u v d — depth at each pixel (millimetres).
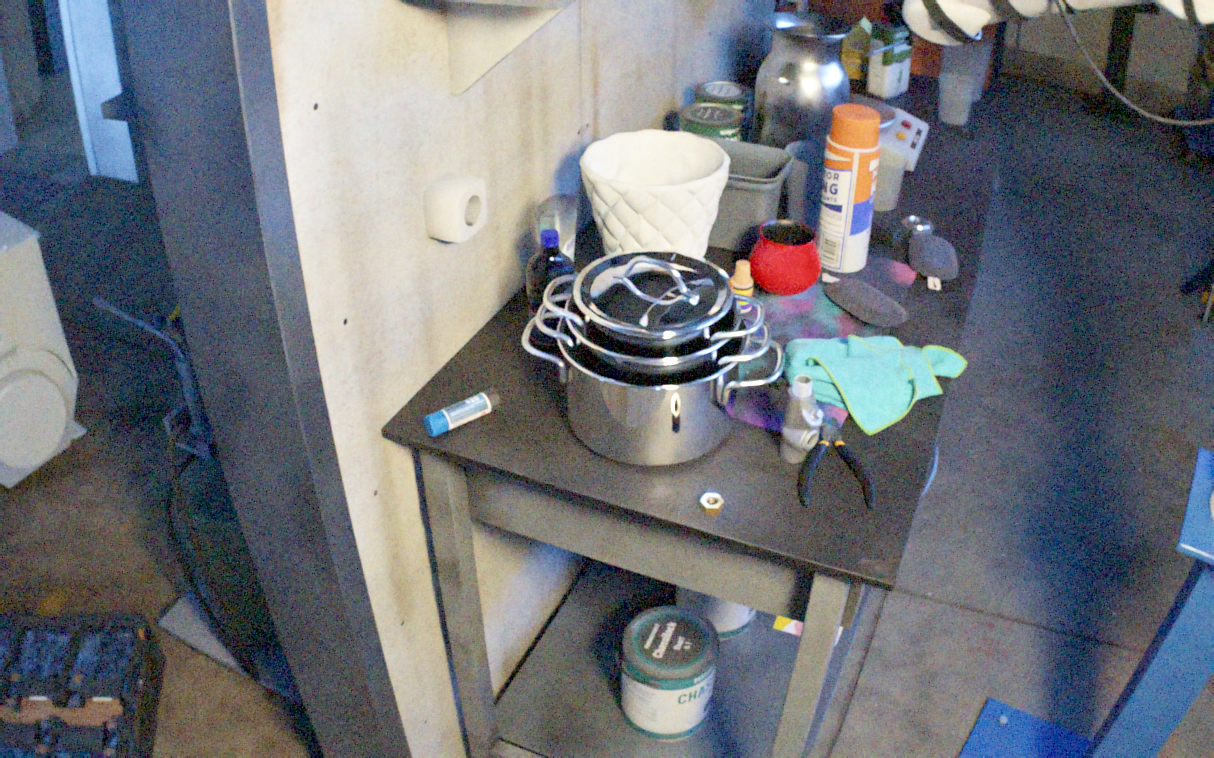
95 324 3070
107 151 4018
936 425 1186
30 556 2180
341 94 960
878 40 2086
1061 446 2526
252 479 1138
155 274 3337
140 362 2883
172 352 2927
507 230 1372
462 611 1382
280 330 965
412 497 1305
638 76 1668
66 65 5696
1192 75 4500
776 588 1148
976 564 2185
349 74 962
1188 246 3533
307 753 1783
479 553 1545
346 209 1022
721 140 1557
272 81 855
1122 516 2285
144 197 3889
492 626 1664
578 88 1464
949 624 2040
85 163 4263
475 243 1299
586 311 1064
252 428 1079
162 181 929
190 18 799
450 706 1578
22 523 2276
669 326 1047
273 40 843
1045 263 3371
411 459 1280
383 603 1294
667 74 1793
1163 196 3931
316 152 949
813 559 1009
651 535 1189
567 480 1115
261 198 887
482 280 1342
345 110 973
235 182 882
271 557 1220
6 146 4505
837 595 1057
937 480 2433
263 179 883
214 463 1778
